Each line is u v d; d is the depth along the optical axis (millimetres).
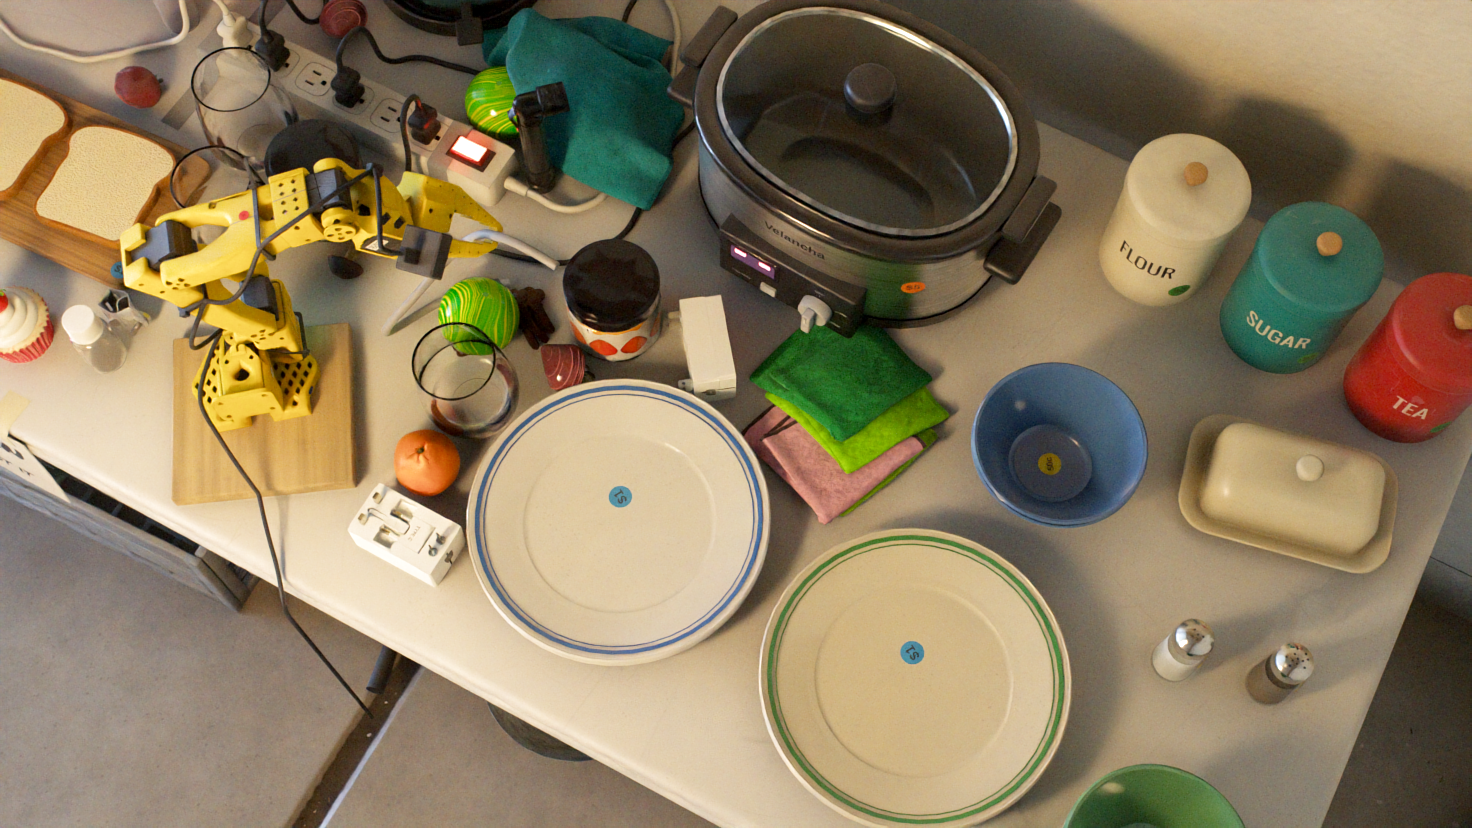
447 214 1394
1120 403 1519
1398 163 1593
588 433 1547
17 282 1613
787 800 1441
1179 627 1424
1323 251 1478
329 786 2174
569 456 1541
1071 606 1514
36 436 1553
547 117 1631
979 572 1497
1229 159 1533
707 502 1527
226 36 1654
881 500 1549
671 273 1634
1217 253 1558
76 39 1721
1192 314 1631
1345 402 1599
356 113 1656
